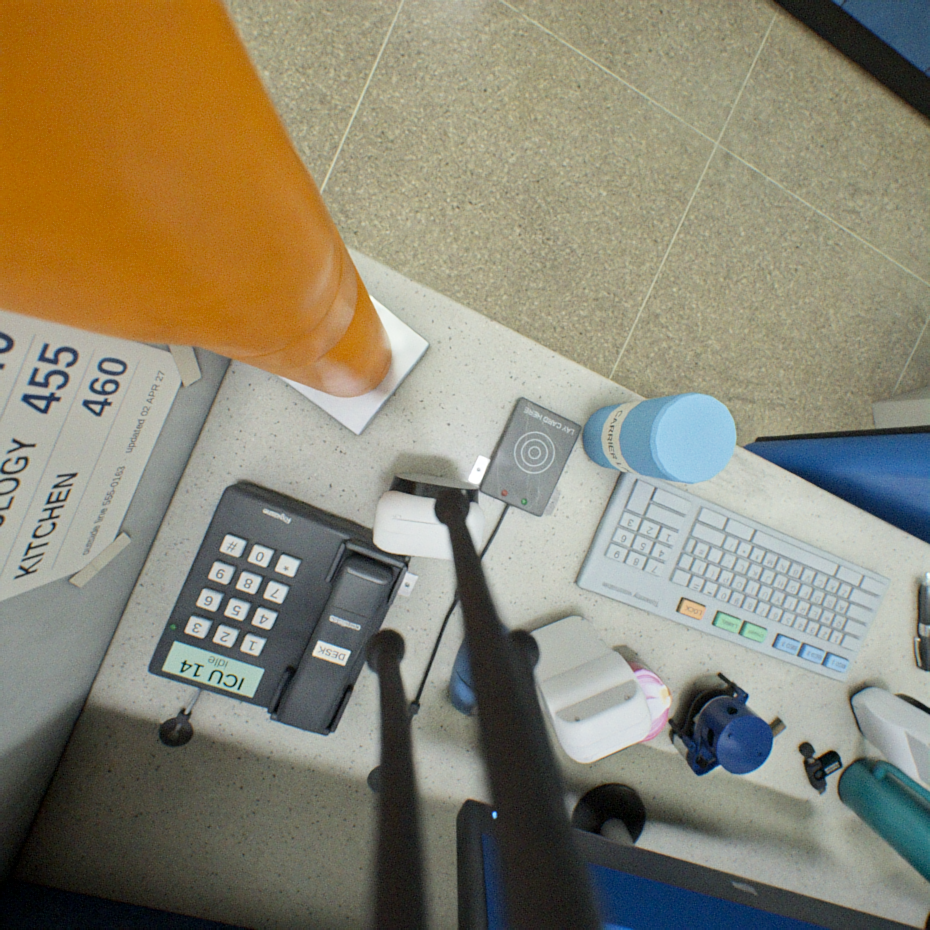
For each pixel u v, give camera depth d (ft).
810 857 1.440
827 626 1.309
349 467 1.086
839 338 3.993
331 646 0.938
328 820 1.171
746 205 3.725
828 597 1.286
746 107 3.638
